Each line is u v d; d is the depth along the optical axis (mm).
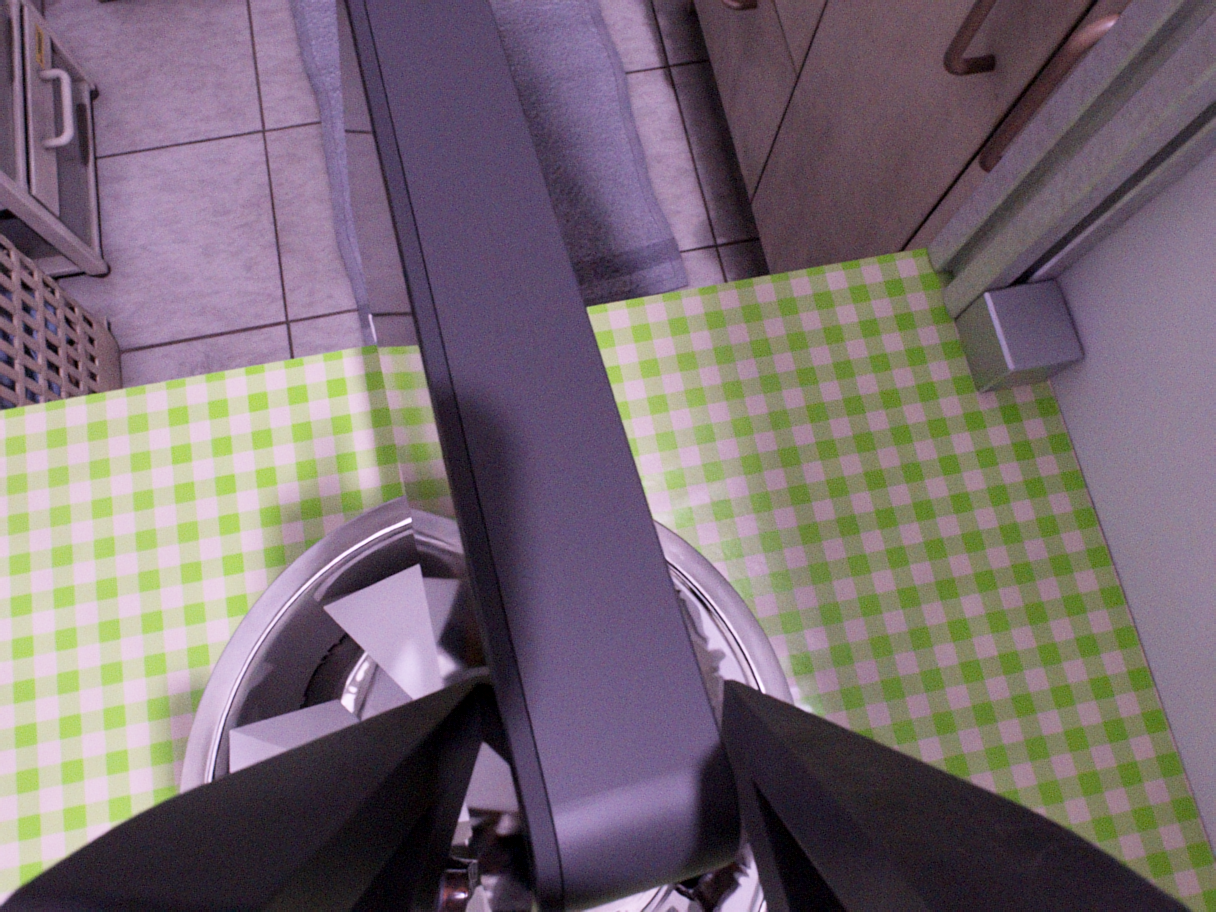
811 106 901
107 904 66
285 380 424
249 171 1279
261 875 72
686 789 117
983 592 407
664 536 331
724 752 120
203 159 1281
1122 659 401
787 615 402
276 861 74
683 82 1340
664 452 420
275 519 406
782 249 1078
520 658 120
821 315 441
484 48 175
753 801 121
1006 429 428
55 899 67
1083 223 366
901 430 427
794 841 114
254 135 1294
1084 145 320
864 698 394
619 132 1304
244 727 301
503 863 137
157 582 397
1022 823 83
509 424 137
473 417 136
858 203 833
